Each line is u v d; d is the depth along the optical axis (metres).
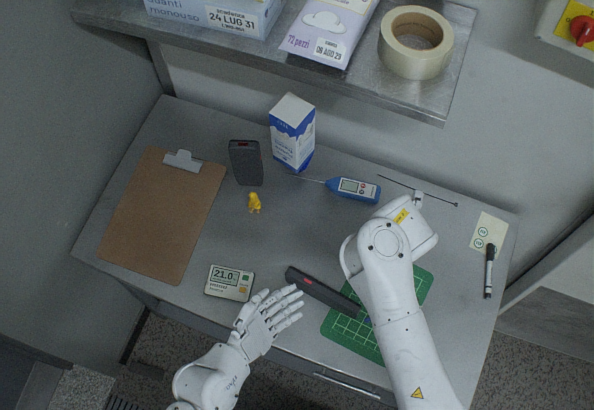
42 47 0.894
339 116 1.206
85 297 1.395
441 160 1.195
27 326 1.141
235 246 1.197
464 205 1.233
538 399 1.721
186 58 1.229
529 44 0.789
